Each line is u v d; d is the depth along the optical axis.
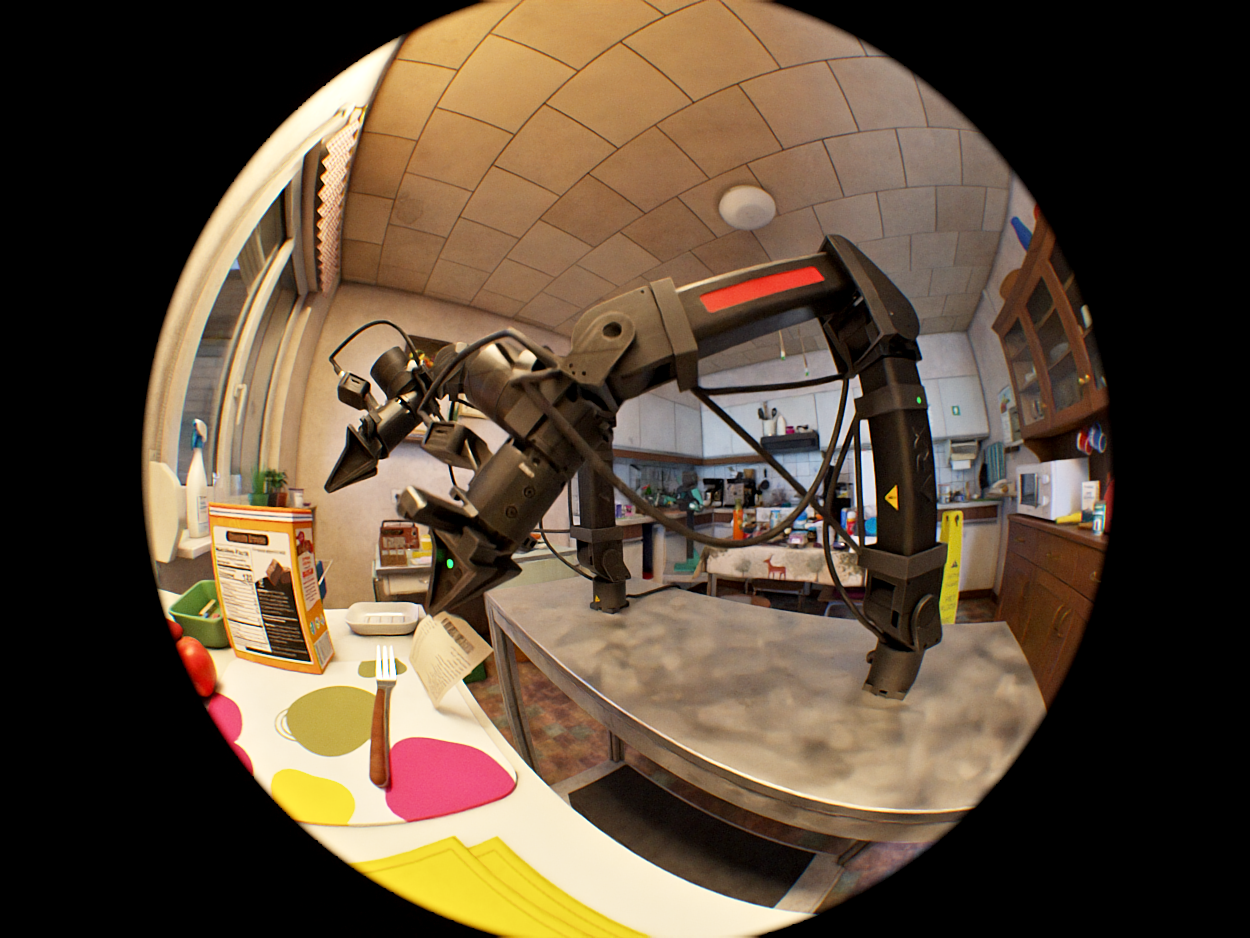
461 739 0.149
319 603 0.194
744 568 1.555
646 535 2.593
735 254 1.490
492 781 0.113
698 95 0.474
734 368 3.370
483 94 0.380
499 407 0.208
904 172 0.461
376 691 0.155
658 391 3.084
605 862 0.058
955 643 0.175
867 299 0.169
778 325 0.223
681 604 0.535
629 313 0.198
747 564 1.546
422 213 0.937
